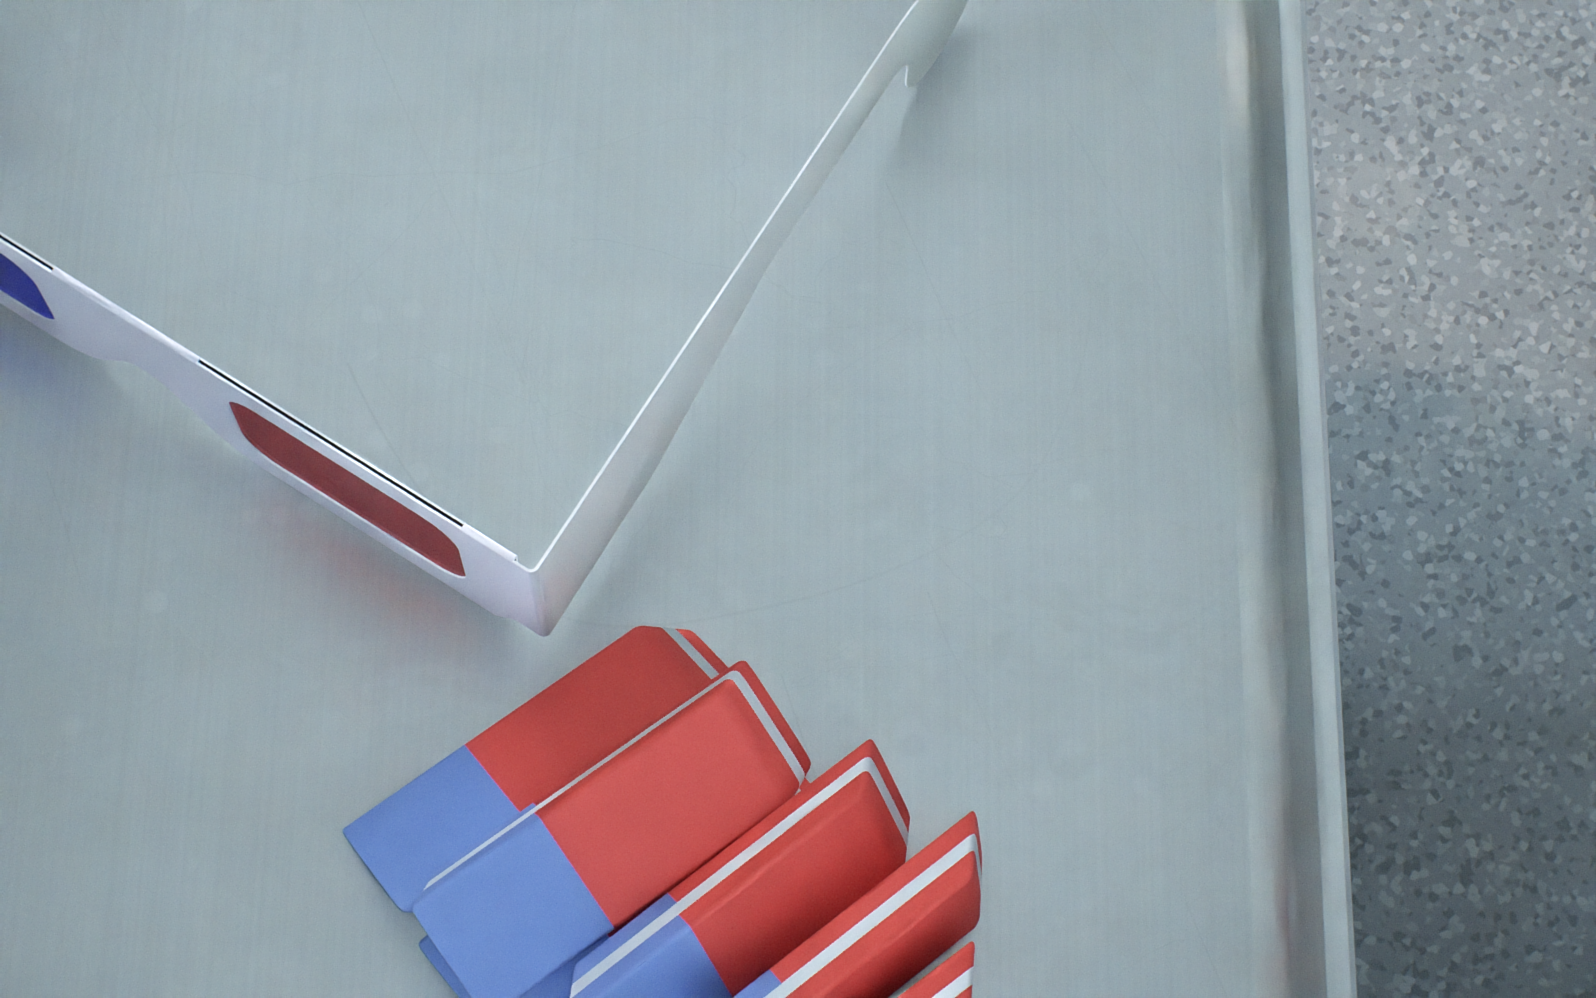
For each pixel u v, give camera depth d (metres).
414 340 0.450
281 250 0.455
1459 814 1.293
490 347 0.450
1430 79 1.415
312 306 0.452
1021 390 0.450
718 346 0.432
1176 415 0.450
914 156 0.463
